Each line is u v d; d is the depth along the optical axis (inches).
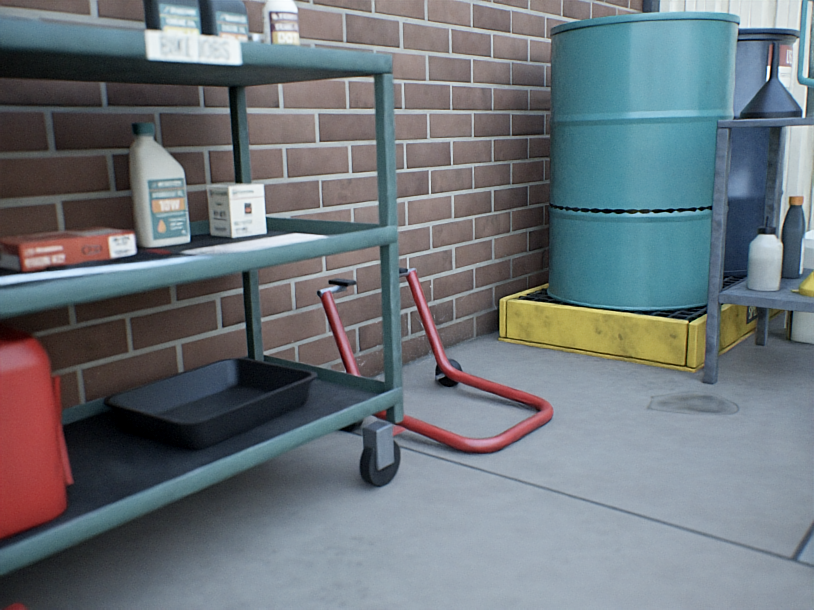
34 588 51.31
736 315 101.83
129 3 64.47
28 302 39.61
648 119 92.93
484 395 86.00
